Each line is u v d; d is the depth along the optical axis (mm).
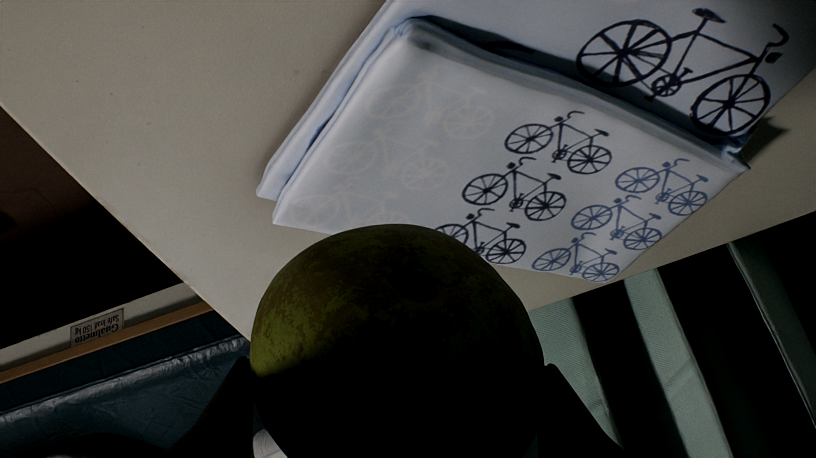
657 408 454
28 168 1460
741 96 324
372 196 321
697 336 493
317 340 147
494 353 149
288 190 311
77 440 833
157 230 339
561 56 292
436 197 330
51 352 823
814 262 486
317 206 318
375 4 266
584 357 454
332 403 145
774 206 414
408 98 282
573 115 306
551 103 298
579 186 346
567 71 301
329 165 300
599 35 285
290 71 283
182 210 332
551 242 372
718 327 496
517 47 284
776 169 387
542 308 484
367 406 144
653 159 333
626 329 484
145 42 260
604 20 278
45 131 281
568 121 309
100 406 778
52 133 283
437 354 145
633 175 342
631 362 481
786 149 374
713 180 347
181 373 754
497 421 150
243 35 266
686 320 503
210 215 338
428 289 152
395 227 166
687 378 422
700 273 521
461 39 271
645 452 476
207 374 760
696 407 415
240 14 259
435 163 315
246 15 260
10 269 1689
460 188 329
